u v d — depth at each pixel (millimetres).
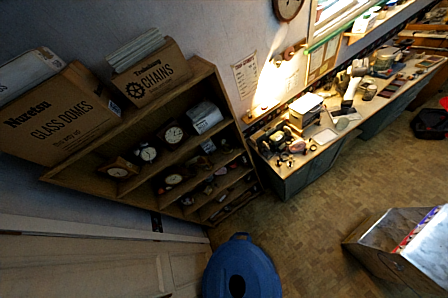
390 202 1536
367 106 1304
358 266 1355
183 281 1123
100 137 599
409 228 1113
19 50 536
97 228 783
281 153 1322
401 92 1271
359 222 1528
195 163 1237
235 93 1116
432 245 766
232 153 1169
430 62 1332
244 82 1089
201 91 958
